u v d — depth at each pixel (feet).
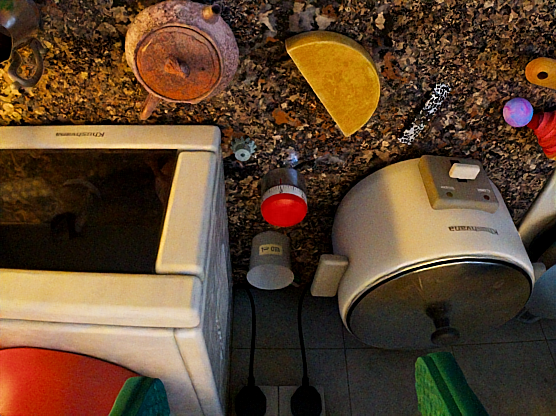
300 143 1.845
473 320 1.765
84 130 1.641
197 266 1.257
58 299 1.153
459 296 1.611
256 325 2.567
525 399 2.287
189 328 1.231
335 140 1.835
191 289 1.200
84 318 1.164
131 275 1.223
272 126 1.775
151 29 1.259
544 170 1.972
